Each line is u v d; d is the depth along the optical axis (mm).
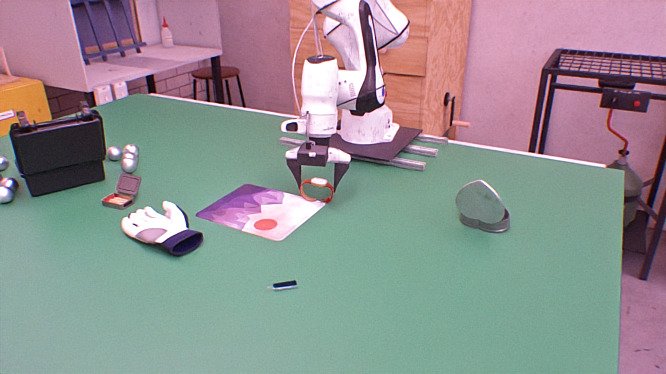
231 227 1178
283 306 922
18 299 946
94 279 1001
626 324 2144
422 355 810
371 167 1481
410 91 2397
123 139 1710
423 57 2288
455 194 1320
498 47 2862
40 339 850
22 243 1123
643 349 2012
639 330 2110
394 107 2467
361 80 1217
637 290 2351
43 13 2174
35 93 2305
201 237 1106
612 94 2168
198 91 3900
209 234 1151
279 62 3576
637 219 2671
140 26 2976
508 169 1460
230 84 3857
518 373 775
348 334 855
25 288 976
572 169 1456
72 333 862
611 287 963
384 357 807
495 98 2981
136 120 1891
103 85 2292
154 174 1450
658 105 2610
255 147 1633
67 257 1071
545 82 2275
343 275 1006
